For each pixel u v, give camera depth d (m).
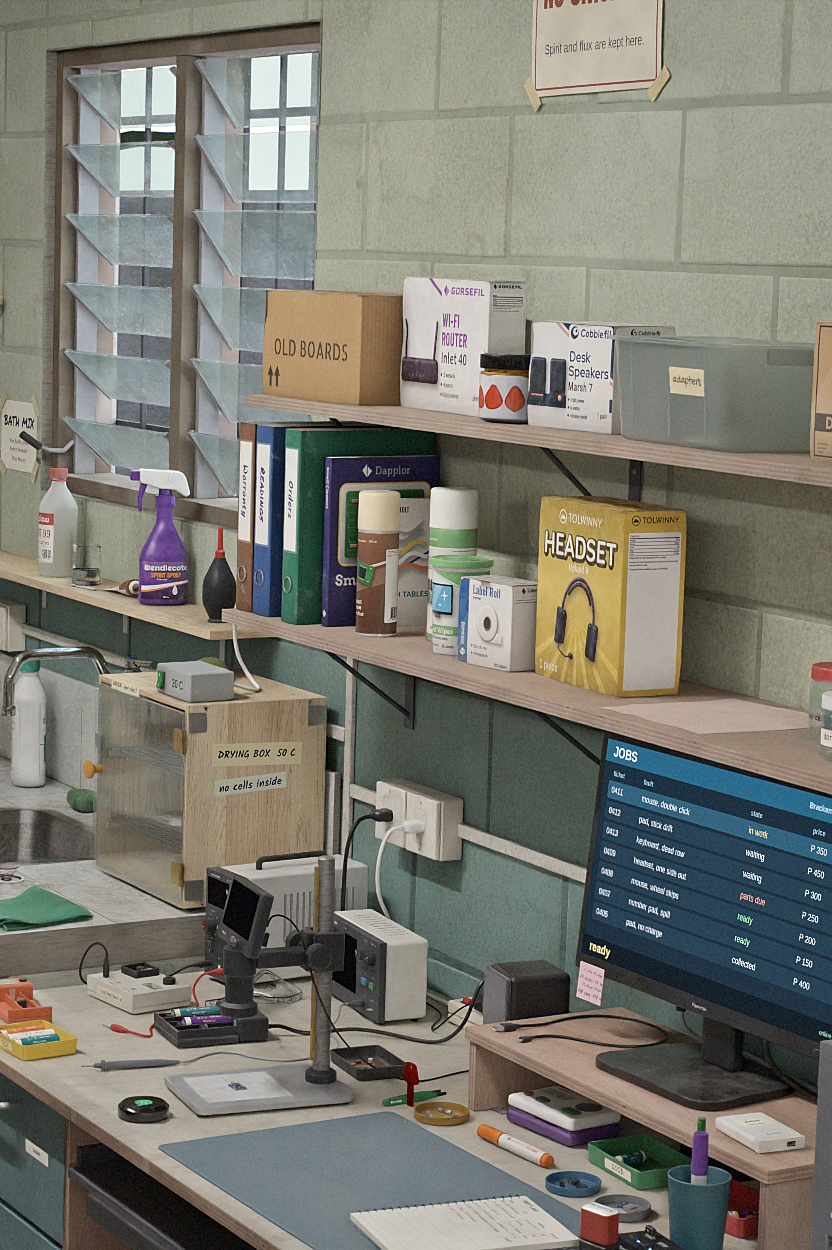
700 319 3.522
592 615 3.452
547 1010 3.654
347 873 4.187
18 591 5.445
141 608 4.696
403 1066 3.701
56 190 5.257
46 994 4.061
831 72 3.282
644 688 3.429
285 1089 3.595
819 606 3.344
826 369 3.069
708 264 3.505
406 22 4.107
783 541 3.397
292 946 3.614
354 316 3.861
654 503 3.624
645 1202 3.220
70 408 5.303
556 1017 3.625
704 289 3.513
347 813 4.333
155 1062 3.716
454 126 4.002
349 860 4.231
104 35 5.000
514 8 3.857
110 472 5.360
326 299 3.924
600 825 3.540
